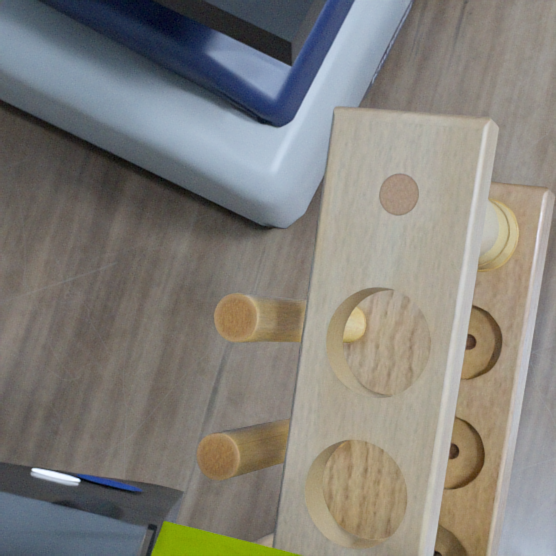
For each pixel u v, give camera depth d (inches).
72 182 13.32
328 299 4.19
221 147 11.62
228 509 12.82
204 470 4.59
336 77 12.12
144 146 11.79
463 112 13.92
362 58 12.46
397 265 4.08
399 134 4.06
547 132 13.98
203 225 13.38
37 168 13.31
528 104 14.02
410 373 5.80
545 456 13.26
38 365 12.91
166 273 13.23
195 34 10.96
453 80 13.99
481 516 5.66
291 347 13.21
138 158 12.45
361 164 4.12
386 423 4.11
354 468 5.94
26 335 12.96
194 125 11.51
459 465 5.78
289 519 4.28
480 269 5.61
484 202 4.08
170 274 13.24
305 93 11.88
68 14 11.14
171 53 11.02
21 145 13.35
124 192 13.36
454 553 5.80
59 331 13.00
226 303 4.52
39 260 13.12
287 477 4.28
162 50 11.04
